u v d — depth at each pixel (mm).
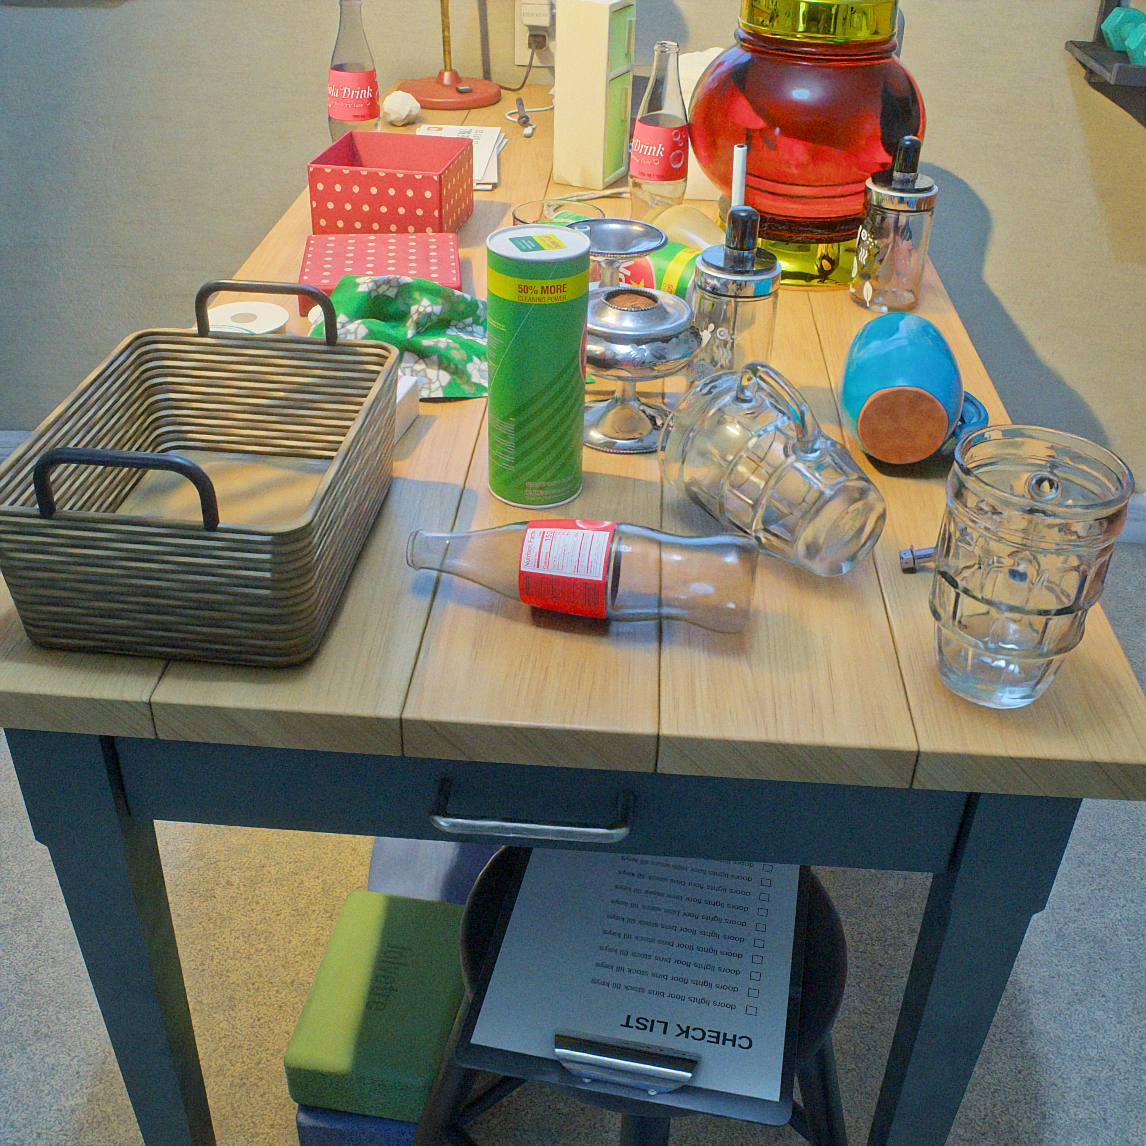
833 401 1039
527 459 860
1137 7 1842
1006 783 692
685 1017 888
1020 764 684
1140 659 2018
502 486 880
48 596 704
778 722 698
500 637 756
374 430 806
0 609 764
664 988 908
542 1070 850
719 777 754
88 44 1969
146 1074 955
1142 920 1562
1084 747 686
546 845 794
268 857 1614
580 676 727
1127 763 679
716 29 1902
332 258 1204
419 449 949
